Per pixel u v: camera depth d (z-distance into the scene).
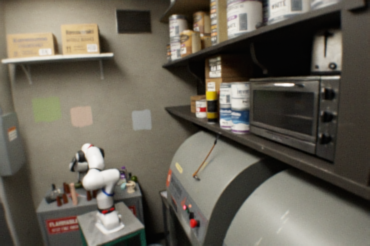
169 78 2.383
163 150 2.498
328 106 0.607
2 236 1.430
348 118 0.510
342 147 0.533
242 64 1.333
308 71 1.062
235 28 0.977
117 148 2.335
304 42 1.008
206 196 1.036
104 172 1.491
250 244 0.701
